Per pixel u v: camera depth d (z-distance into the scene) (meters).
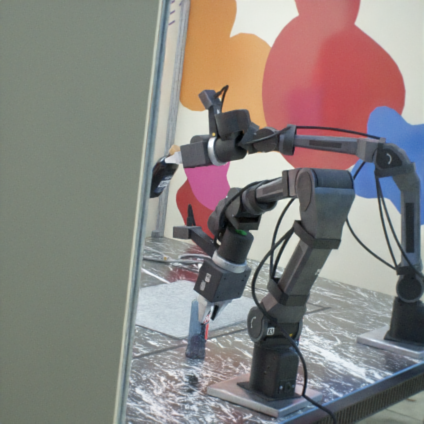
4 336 1.614
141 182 1.456
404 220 2.428
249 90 3.201
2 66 1.582
